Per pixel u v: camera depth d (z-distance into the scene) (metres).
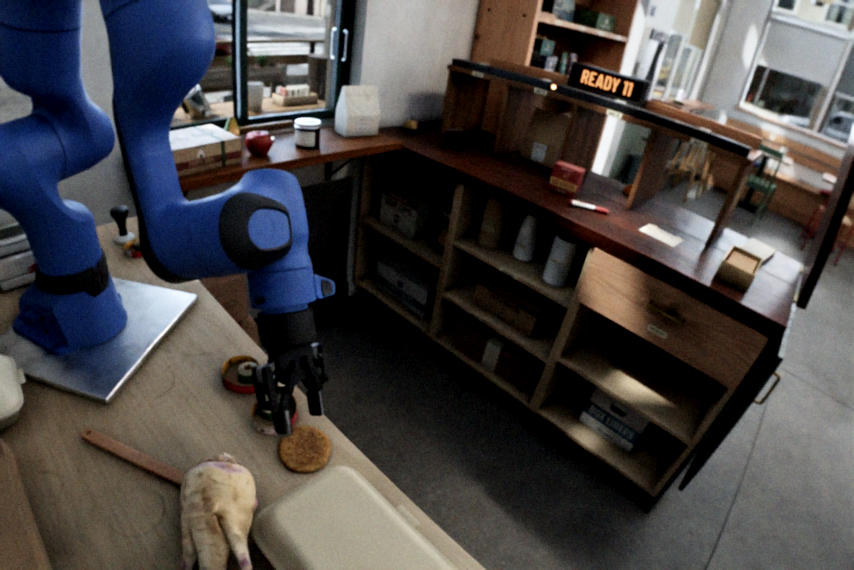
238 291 1.651
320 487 0.518
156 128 0.492
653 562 1.418
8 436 0.575
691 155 5.198
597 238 1.402
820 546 1.458
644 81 1.599
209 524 0.468
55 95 0.527
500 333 1.860
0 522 0.430
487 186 1.645
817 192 4.845
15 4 0.428
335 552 0.455
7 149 0.510
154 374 0.727
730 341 1.188
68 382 0.664
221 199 0.491
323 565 0.441
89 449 0.588
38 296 0.692
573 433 1.760
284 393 0.594
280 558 0.466
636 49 3.653
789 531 1.521
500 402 2.014
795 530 1.524
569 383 2.004
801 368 2.465
